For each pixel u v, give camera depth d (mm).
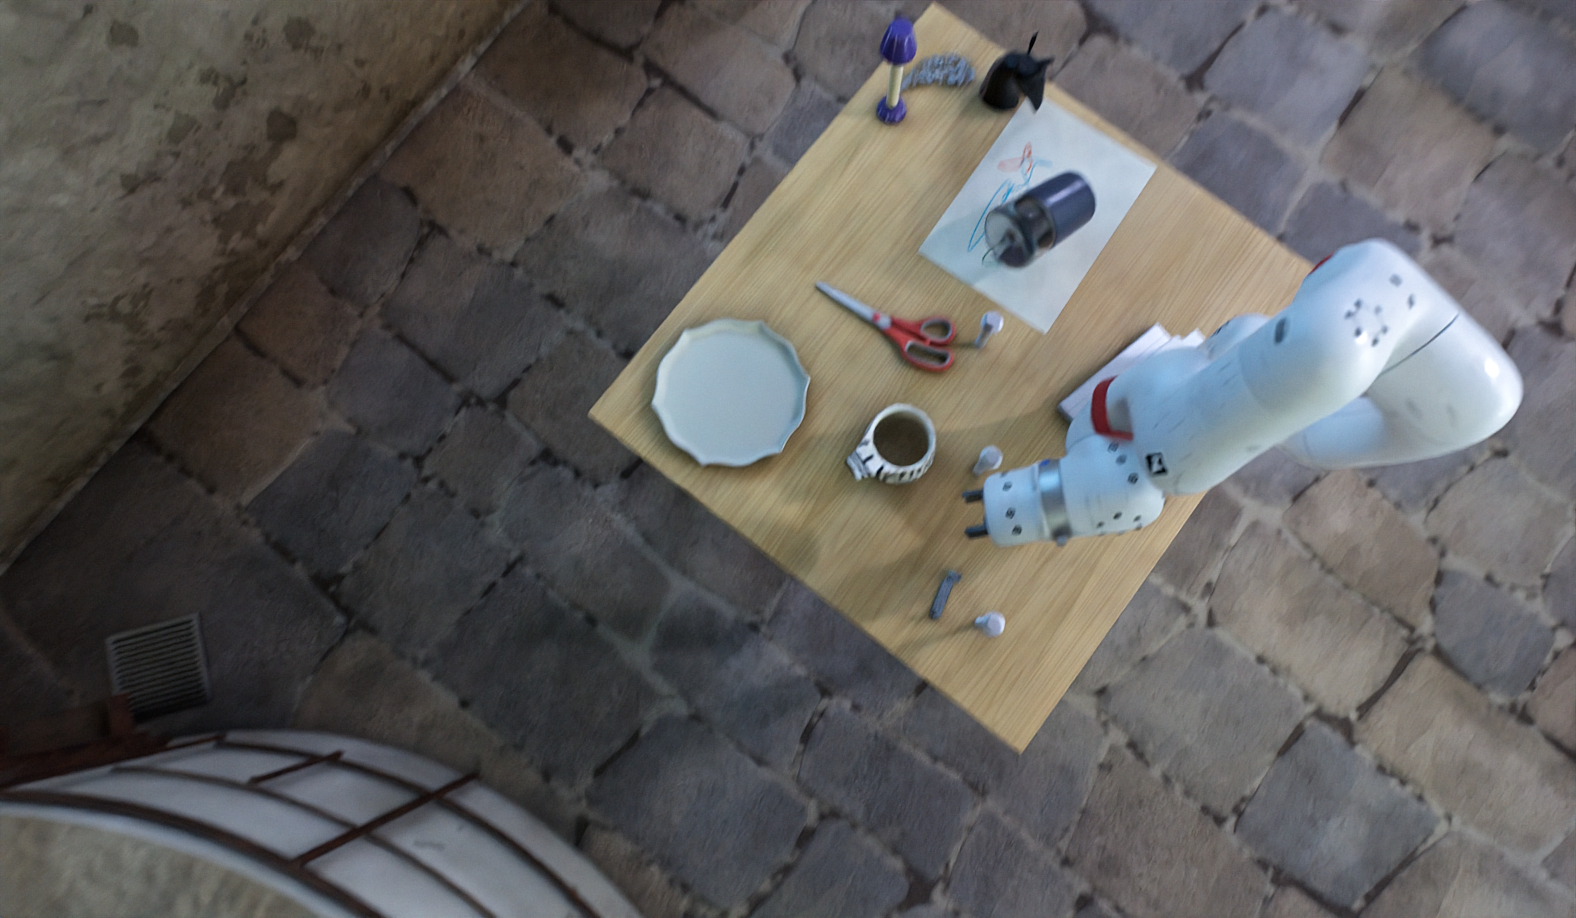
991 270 1063
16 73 1209
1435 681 1699
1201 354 639
